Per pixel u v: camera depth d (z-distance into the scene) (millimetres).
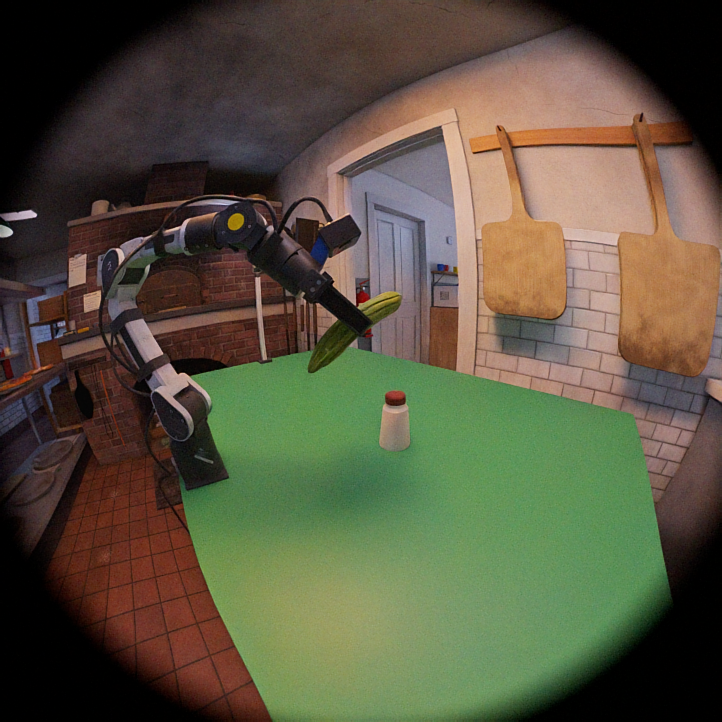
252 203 263
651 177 222
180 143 999
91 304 1035
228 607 126
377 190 2204
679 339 293
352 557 228
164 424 291
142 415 1574
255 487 344
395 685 60
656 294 350
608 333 600
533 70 342
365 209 2151
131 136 597
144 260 263
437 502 313
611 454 293
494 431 483
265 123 1169
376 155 1224
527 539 206
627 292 450
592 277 610
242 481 354
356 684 62
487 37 311
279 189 2156
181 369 2218
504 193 783
